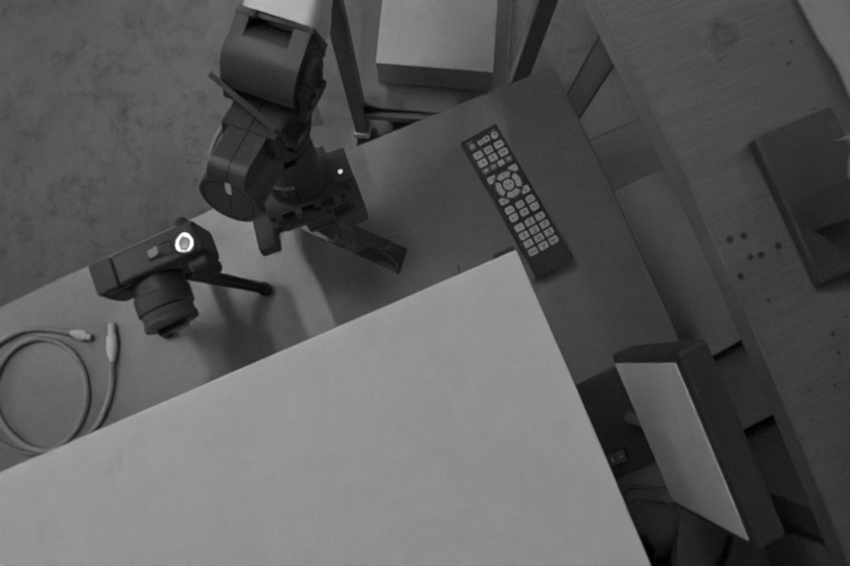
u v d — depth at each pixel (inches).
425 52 53.99
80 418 31.82
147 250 25.19
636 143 57.35
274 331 32.62
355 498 14.03
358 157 33.60
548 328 14.45
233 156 22.17
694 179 29.55
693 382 20.76
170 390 32.27
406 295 32.85
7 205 65.24
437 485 14.07
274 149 23.11
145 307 25.25
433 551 13.92
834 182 28.71
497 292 14.53
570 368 32.51
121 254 25.23
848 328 28.85
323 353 14.36
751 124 29.87
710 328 53.86
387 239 33.15
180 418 14.19
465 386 14.31
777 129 29.02
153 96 66.56
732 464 20.46
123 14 67.57
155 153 65.89
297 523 13.96
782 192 28.65
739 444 20.53
